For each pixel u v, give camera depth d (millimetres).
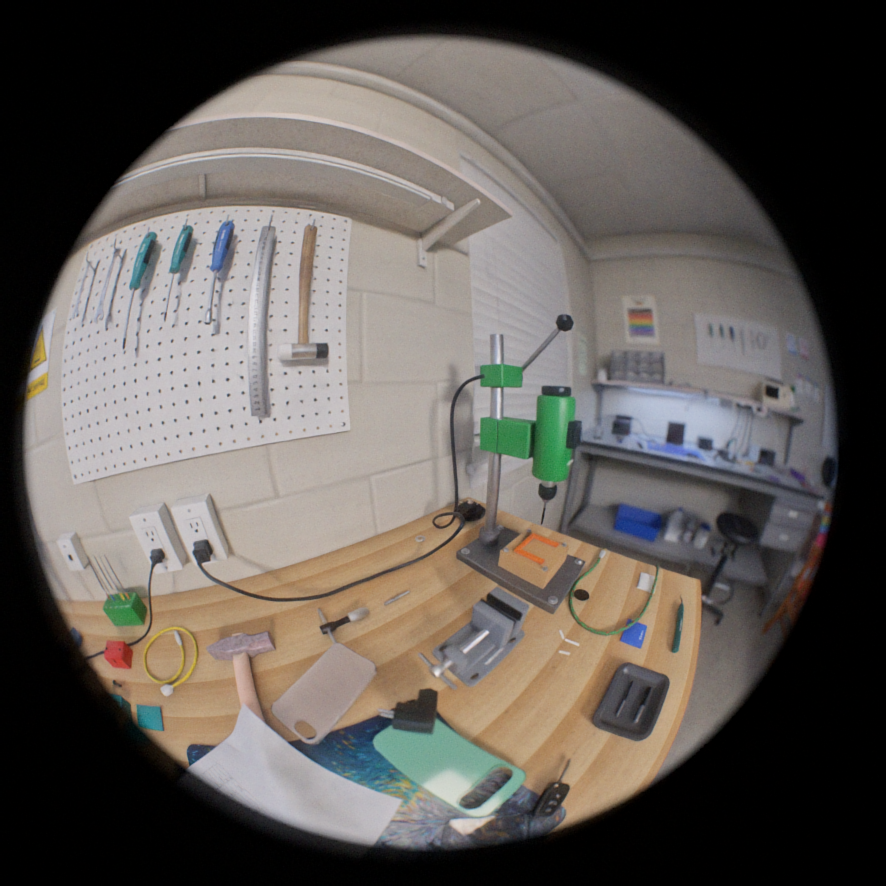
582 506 2001
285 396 355
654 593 258
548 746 89
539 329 957
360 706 162
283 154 130
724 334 717
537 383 987
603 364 1658
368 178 237
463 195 314
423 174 253
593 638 225
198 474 285
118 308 106
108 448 140
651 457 968
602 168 520
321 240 321
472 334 650
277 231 263
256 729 76
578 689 154
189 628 181
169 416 225
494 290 727
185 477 268
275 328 319
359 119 229
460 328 615
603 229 1149
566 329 335
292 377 356
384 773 73
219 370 273
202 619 213
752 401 541
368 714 152
